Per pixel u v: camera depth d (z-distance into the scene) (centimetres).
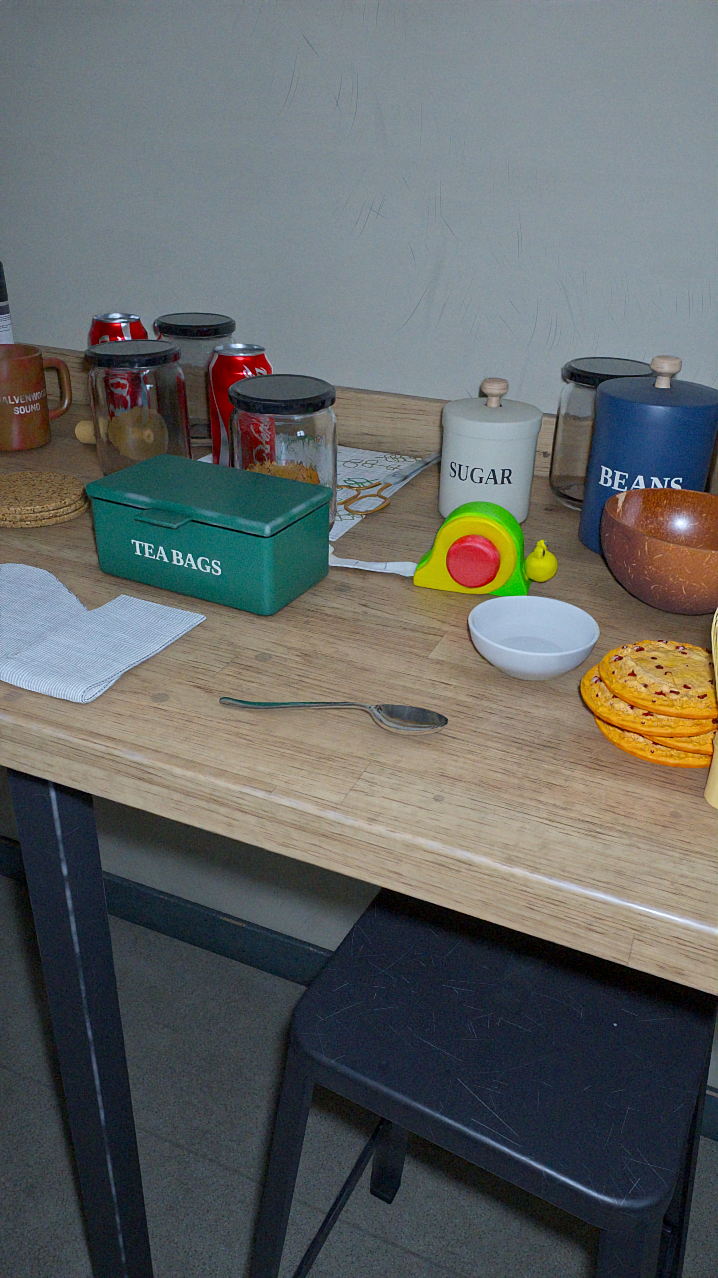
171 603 68.9
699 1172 126.2
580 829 47.7
